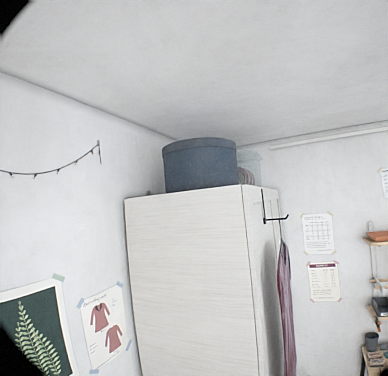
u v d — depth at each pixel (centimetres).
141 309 93.9
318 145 163.8
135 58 64.7
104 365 77.3
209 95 93.7
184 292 86.0
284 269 93.3
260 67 76.1
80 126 85.3
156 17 50.2
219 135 151.1
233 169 102.5
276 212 152.3
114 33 53.3
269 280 100.9
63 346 64.7
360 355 140.8
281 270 86.2
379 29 56.5
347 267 150.9
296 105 111.9
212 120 122.5
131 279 96.8
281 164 173.7
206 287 82.5
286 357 79.8
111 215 94.8
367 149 150.3
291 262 166.4
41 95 70.9
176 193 90.0
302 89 94.7
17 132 62.6
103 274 86.3
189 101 97.4
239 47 64.6
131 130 113.4
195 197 86.5
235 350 76.6
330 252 156.0
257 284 76.1
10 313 52.1
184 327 85.2
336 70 80.1
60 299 68.0
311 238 161.9
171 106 100.5
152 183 123.9
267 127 143.7
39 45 51.7
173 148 98.2
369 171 149.1
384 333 136.1
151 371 90.4
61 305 67.9
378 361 114.3
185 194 88.3
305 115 127.3
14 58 53.6
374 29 56.7
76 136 83.2
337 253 154.3
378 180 146.5
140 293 94.5
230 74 79.1
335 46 65.6
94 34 52.4
